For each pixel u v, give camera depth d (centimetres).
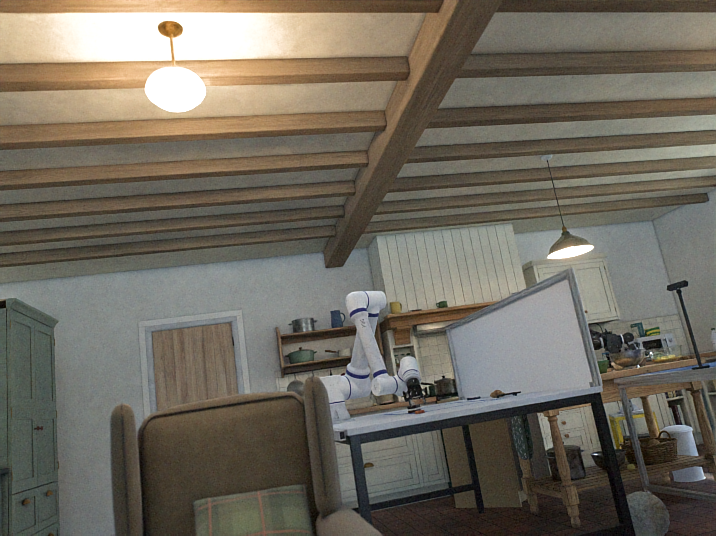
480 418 263.7
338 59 277.1
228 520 176.5
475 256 603.7
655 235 708.2
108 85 255.7
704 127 439.9
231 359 570.5
